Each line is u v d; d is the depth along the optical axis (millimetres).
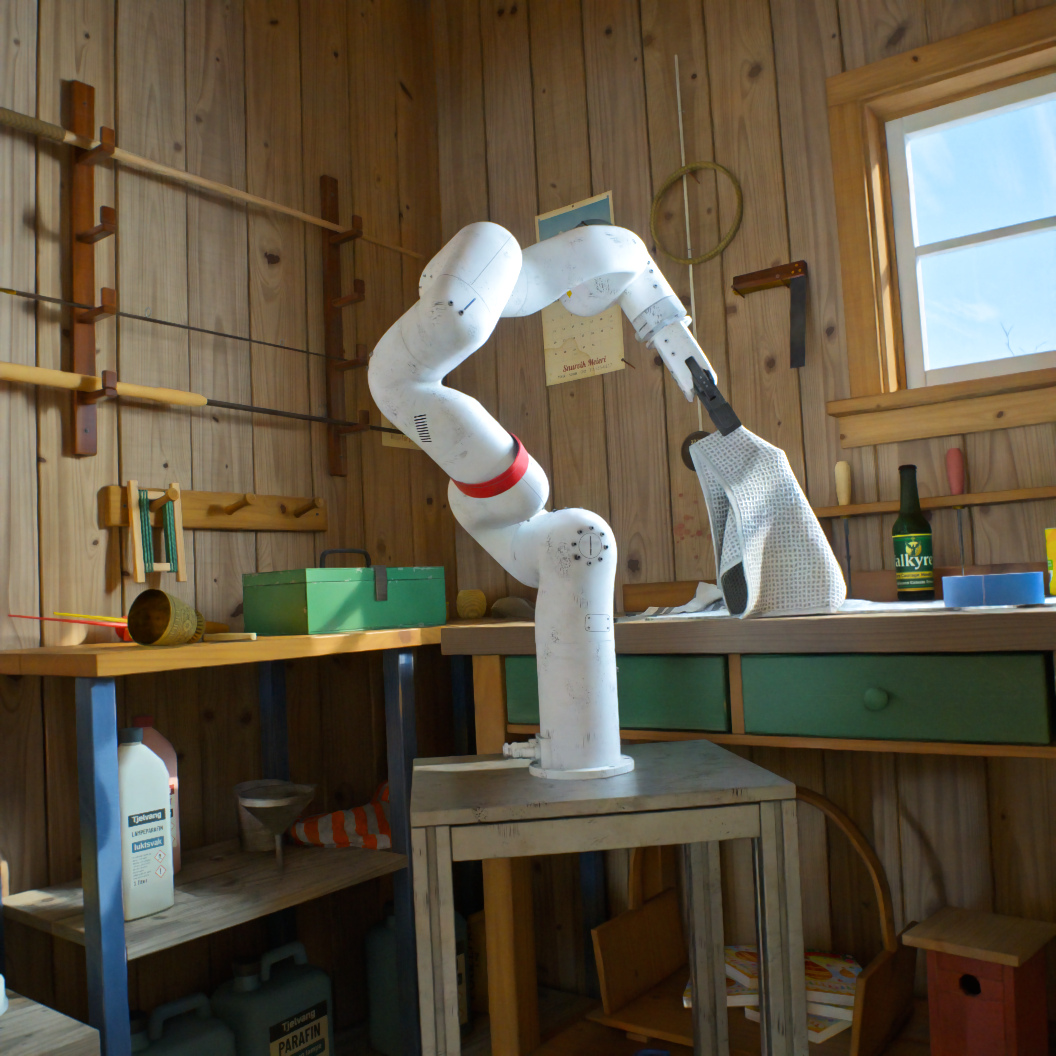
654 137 2138
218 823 1863
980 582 1226
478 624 1852
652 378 2133
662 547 2111
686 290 2087
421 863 1015
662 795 1044
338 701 2123
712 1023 1345
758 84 1996
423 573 1839
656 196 2087
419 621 1822
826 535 1862
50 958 1584
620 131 2190
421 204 2449
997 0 1720
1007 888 1692
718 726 1409
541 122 2322
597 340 2214
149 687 1769
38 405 1645
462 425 1138
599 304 1413
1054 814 1650
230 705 1906
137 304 1804
